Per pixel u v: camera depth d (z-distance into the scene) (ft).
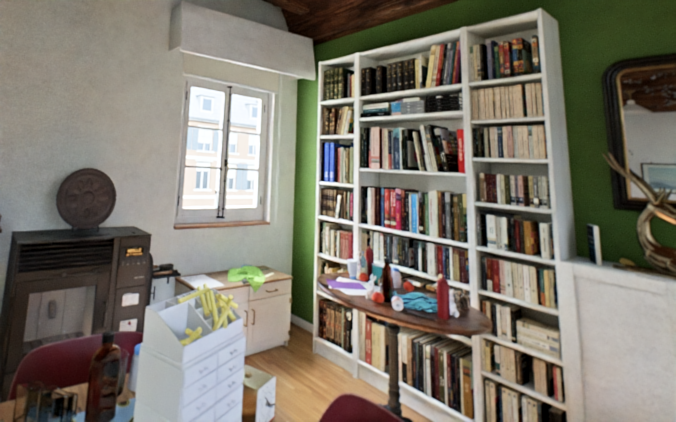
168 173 9.969
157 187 9.756
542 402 6.205
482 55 7.567
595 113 6.703
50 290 6.950
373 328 8.673
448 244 7.965
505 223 6.866
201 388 2.390
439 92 8.468
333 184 10.085
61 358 4.235
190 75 10.536
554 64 6.953
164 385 2.351
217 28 10.252
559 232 6.253
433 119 8.774
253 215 11.754
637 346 5.307
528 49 7.234
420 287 7.628
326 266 10.024
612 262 6.253
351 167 9.802
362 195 9.386
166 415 2.305
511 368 6.522
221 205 11.021
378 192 9.076
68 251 7.320
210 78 10.907
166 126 10.066
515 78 6.999
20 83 8.186
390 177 9.701
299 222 12.084
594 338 5.664
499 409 6.724
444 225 7.749
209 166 10.998
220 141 11.316
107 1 9.469
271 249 11.699
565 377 5.894
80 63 8.949
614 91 6.428
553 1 7.426
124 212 9.207
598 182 6.551
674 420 4.960
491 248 6.995
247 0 12.110
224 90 11.531
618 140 6.301
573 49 7.074
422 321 5.856
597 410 5.538
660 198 5.508
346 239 9.627
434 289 7.755
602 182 6.510
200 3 11.064
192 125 10.805
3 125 7.930
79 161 8.726
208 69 10.931
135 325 7.770
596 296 5.707
